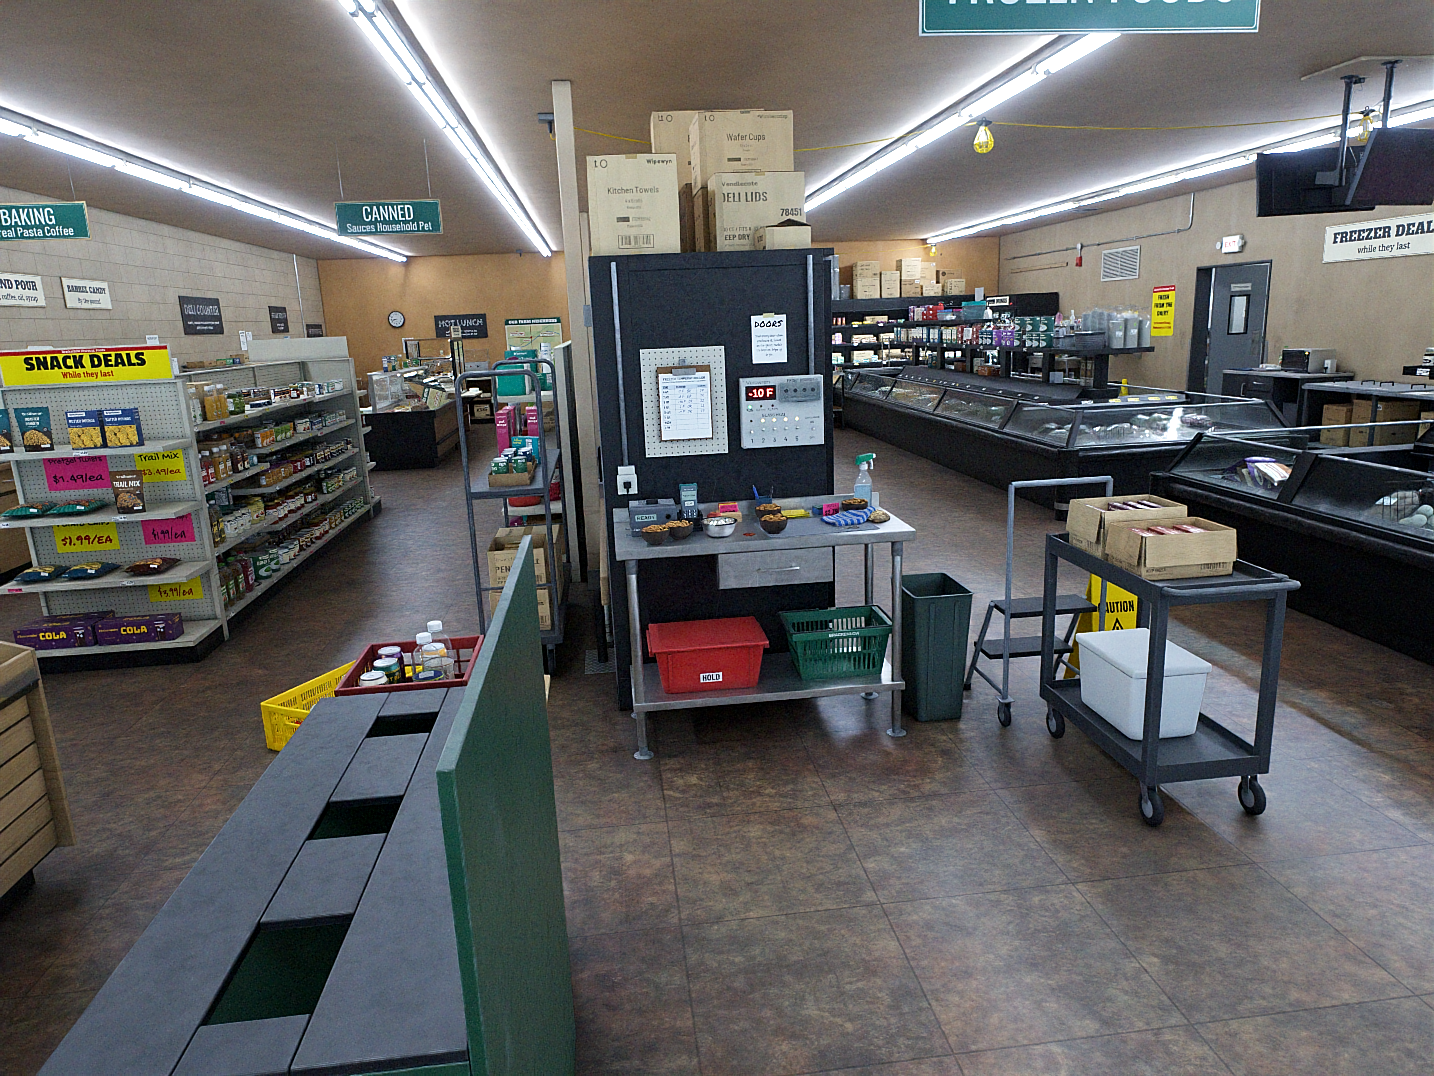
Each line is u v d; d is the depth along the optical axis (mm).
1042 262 17467
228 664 5228
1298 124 8181
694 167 4611
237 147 7244
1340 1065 2187
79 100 5674
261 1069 1042
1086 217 15799
